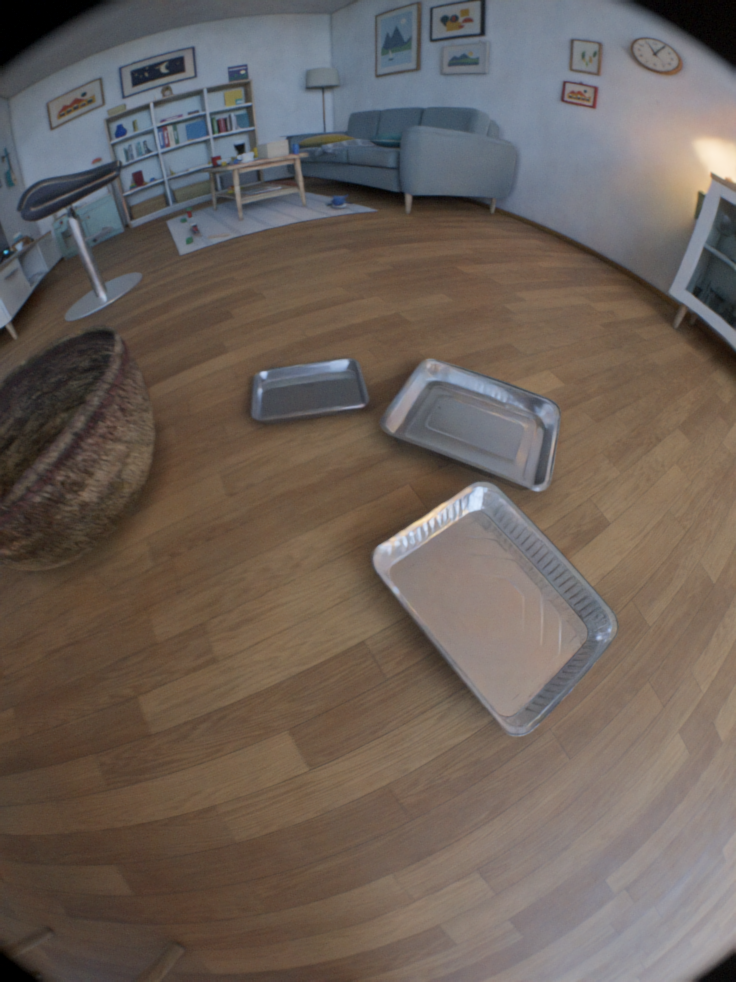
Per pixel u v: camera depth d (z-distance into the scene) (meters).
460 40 0.768
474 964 0.182
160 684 0.435
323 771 0.385
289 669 0.459
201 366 0.811
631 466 0.644
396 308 0.940
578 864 0.274
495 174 1.479
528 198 1.604
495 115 1.246
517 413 0.711
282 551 0.552
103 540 0.558
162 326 0.954
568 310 1.007
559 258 1.356
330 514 0.585
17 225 1.329
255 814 0.346
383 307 0.943
